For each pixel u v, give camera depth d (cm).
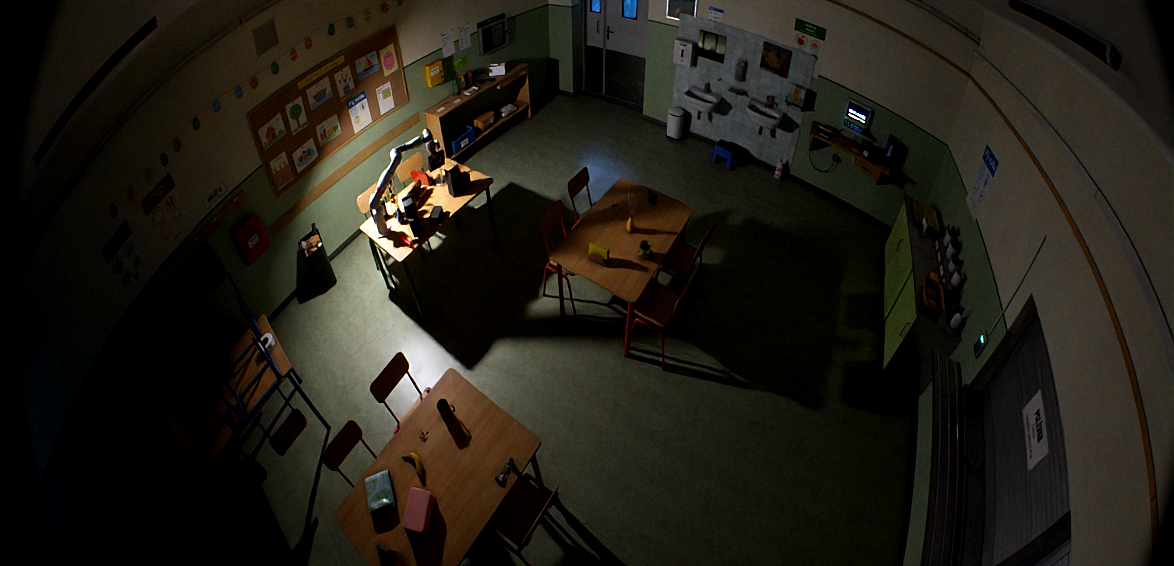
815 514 244.1
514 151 548.5
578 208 464.4
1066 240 106.7
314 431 273.5
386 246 313.9
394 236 322.1
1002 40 196.7
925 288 260.3
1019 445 129.3
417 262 406.3
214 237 253.9
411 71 423.1
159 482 177.2
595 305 373.0
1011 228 181.3
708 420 299.7
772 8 412.0
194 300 242.3
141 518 144.0
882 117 394.6
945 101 325.1
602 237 332.3
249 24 218.4
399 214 327.1
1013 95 182.7
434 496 194.4
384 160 436.8
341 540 220.7
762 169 534.8
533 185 494.0
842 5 354.7
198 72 185.8
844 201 485.9
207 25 176.1
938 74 316.1
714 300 378.3
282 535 209.9
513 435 222.8
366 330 346.2
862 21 350.3
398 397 303.9
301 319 349.9
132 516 131.3
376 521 181.0
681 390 317.2
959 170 303.8
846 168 461.5
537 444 220.0
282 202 324.0
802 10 390.5
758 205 478.6
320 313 356.6
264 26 234.0
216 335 275.4
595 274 305.5
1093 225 78.4
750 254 420.6
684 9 479.1
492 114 546.4
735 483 265.9
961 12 256.1
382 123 414.5
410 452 210.6
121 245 144.6
